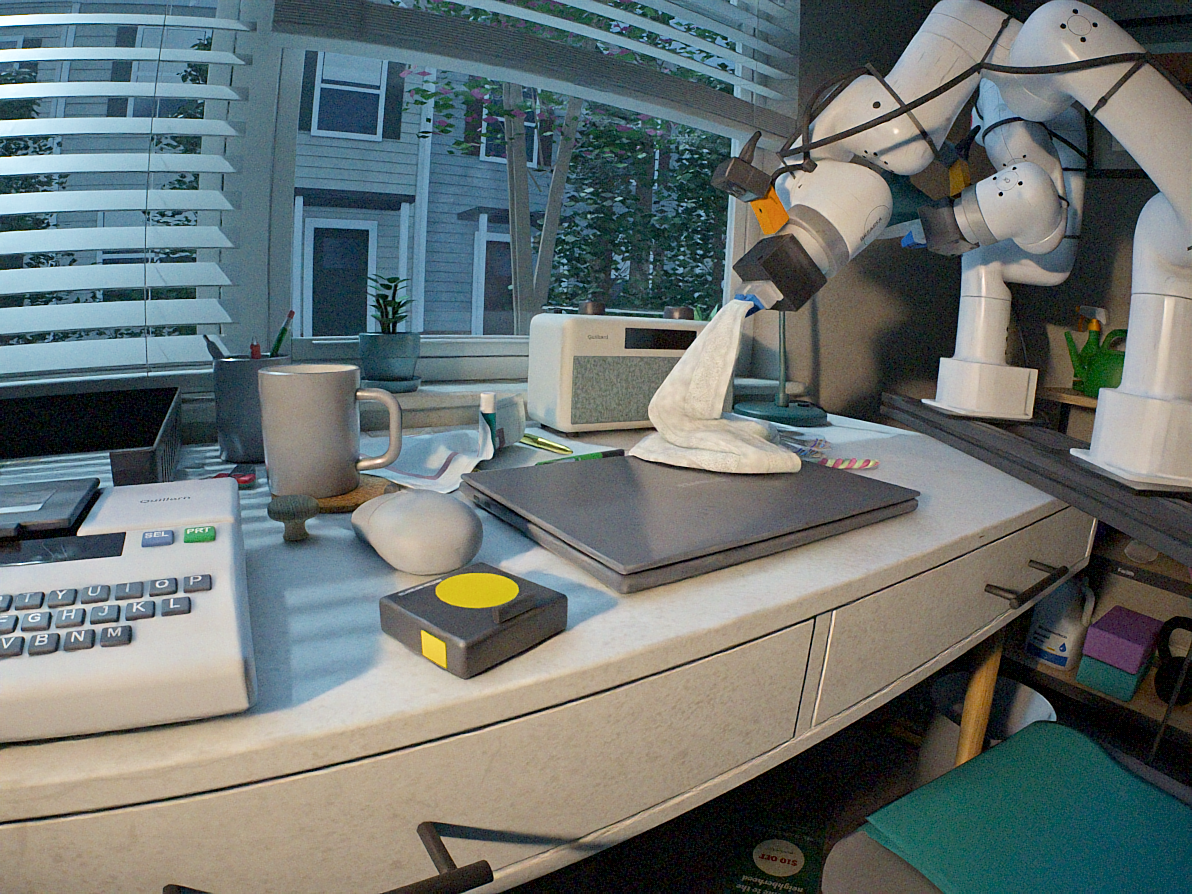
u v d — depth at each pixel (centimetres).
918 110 52.2
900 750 130.0
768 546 41.2
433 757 24.5
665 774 32.9
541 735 27.5
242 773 19.7
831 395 130.4
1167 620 124.3
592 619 32.1
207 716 20.0
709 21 95.5
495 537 42.9
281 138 71.8
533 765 27.6
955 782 54.0
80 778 16.2
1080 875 41.7
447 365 91.8
